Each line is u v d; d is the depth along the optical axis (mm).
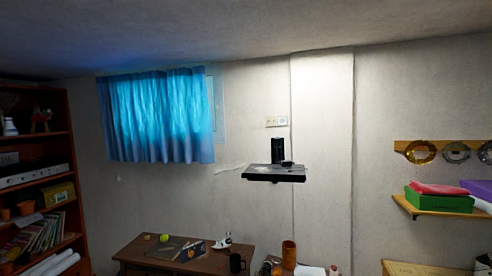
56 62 1427
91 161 2044
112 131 1832
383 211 1438
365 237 1487
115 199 2023
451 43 1239
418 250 1412
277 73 1508
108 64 1537
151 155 1725
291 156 1544
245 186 1671
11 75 1757
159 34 1019
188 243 1739
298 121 1467
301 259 1578
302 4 790
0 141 1818
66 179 2090
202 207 1792
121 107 1757
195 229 1835
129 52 1278
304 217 1535
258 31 1034
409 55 1298
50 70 1643
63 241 1987
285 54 1472
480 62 1216
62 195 1942
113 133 1835
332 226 1492
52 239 1901
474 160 1277
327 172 1458
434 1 810
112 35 1006
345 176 1431
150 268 1559
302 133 1469
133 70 1716
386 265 1393
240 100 1600
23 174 1686
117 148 1818
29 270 1797
